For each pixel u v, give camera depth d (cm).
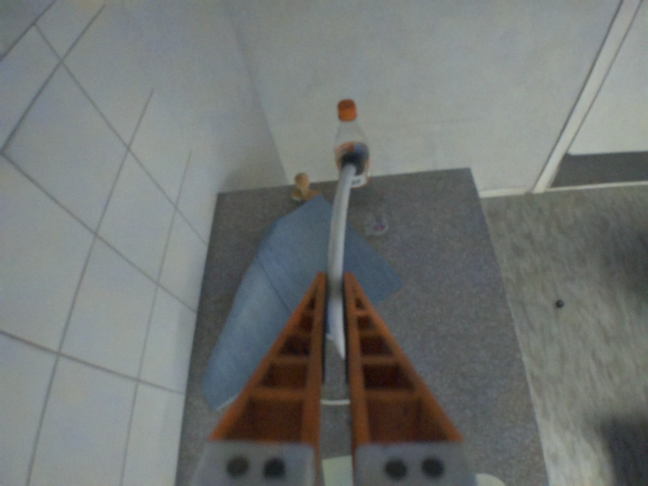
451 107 130.7
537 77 117.7
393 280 64.0
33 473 28.4
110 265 43.9
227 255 72.2
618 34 99.4
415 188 74.1
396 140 145.5
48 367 32.5
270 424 8.8
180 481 51.6
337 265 15.6
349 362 10.3
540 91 122.8
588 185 168.4
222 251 72.9
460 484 6.1
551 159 152.7
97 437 37.6
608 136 139.1
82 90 40.2
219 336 63.5
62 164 36.8
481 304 59.6
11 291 29.4
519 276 153.7
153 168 55.7
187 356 61.2
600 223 160.3
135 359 46.9
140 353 48.2
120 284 45.6
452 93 125.1
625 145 143.2
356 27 104.1
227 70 94.8
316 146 148.0
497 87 122.2
